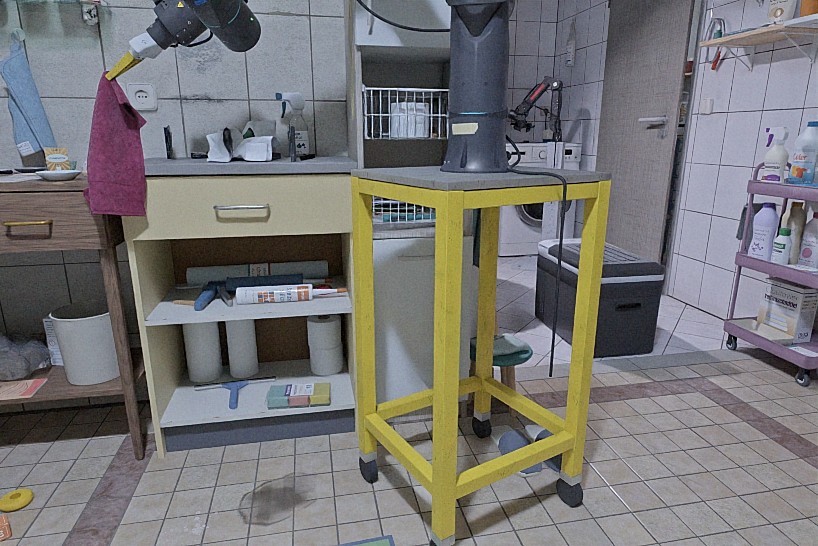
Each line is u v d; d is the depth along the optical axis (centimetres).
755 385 195.7
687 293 287.9
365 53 149.5
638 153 313.6
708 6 262.7
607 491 137.3
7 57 143.5
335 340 175.6
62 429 165.9
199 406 157.0
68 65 152.7
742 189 248.1
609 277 208.1
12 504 129.3
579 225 398.3
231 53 160.4
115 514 128.9
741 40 224.0
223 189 133.6
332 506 131.7
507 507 131.4
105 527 124.7
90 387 147.5
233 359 173.6
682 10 269.3
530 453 118.8
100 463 148.8
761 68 234.5
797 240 211.4
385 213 164.7
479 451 154.6
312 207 139.2
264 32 160.7
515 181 97.1
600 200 110.9
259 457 151.7
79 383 148.4
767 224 207.6
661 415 174.5
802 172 204.6
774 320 220.0
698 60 269.8
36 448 155.9
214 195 133.5
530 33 414.1
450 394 100.6
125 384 143.0
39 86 152.6
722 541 120.5
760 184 204.4
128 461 149.7
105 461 149.7
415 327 159.0
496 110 107.5
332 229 141.8
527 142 390.9
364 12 133.3
